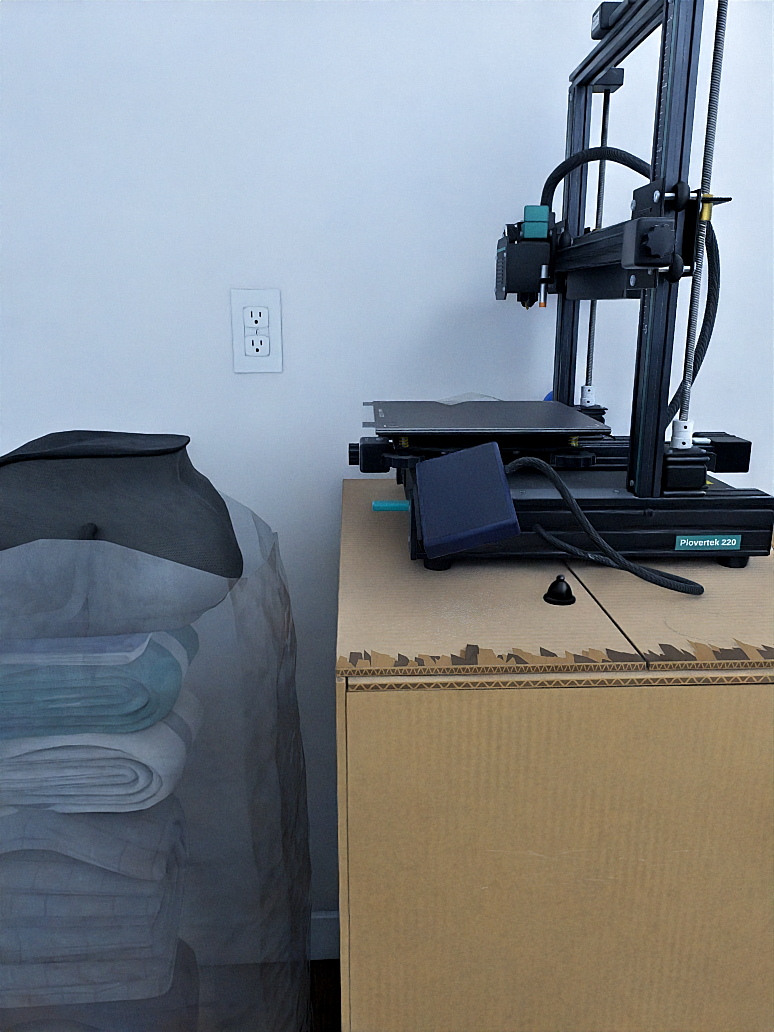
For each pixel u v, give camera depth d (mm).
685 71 664
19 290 1105
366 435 1187
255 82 1059
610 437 1096
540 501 749
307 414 1174
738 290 1169
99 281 1109
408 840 594
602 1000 641
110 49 1038
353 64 1061
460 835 596
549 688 569
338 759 574
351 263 1124
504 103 1085
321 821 1348
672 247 647
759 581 743
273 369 1149
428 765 579
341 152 1087
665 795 596
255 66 1054
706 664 577
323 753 1316
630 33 779
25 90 1044
